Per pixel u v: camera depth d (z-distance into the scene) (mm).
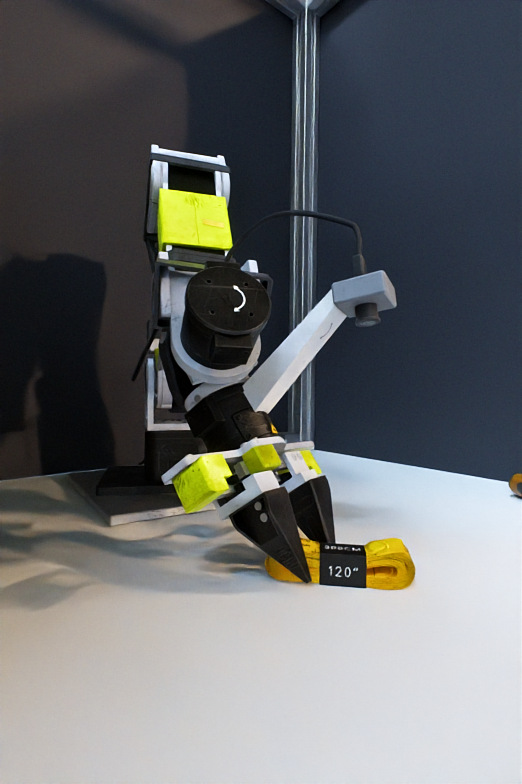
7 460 601
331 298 307
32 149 614
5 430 599
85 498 498
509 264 622
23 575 306
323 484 341
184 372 344
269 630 240
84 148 657
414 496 535
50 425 634
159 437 518
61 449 644
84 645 225
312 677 202
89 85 660
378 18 792
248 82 841
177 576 306
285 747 163
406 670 208
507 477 624
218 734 169
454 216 683
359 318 304
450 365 688
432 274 712
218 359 286
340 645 227
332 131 876
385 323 780
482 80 651
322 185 897
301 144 887
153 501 463
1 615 253
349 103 843
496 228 635
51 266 631
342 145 856
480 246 653
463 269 672
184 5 755
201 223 426
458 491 564
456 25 682
